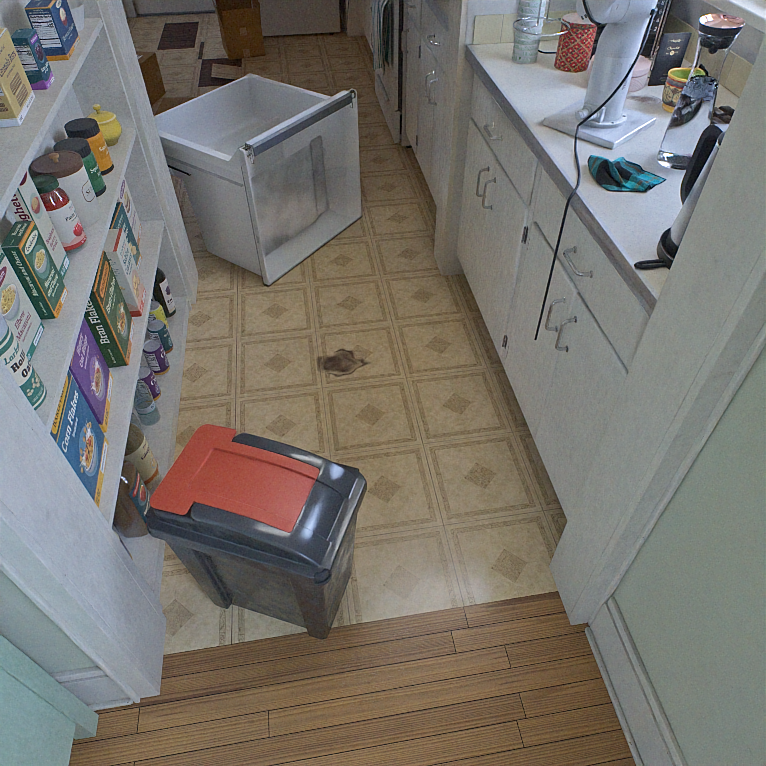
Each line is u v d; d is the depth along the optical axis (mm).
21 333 1154
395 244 2776
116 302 1607
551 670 1490
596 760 1357
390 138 3533
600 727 1403
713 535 1021
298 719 1417
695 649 1115
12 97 1181
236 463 1313
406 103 3178
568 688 1462
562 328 1439
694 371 922
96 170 1579
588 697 1447
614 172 1310
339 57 4467
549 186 1491
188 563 1407
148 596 1457
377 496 1839
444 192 2375
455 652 1521
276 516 1227
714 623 1047
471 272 2300
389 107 3403
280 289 2547
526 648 1527
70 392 1265
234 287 2557
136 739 1389
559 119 1513
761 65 721
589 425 1425
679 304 939
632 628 1355
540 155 1466
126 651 1274
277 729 1402
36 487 973
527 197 1646
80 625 1136
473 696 1450
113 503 1345
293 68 4316
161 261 2269
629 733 1376
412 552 1711
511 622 1573
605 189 1307
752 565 932
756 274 770
